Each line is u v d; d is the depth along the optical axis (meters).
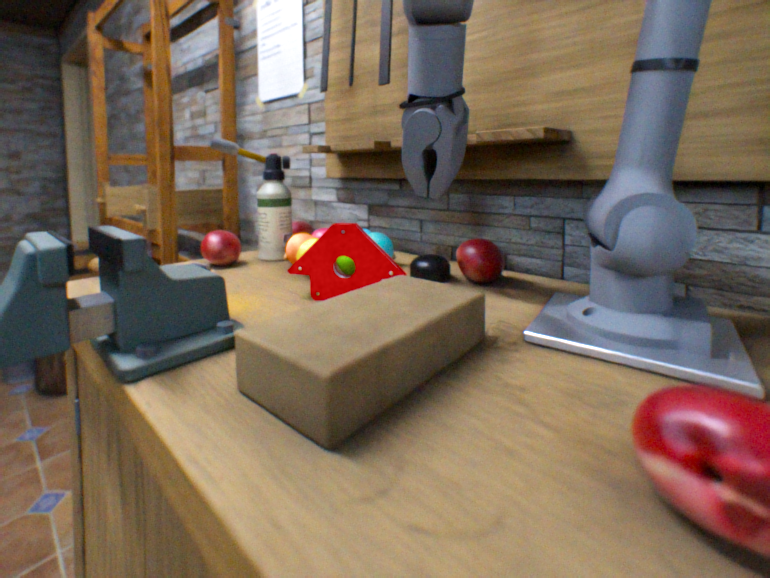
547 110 0.585
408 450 0.244
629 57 0.510
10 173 3.305
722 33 0.449
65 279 0.307
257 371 0.291
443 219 0.768
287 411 0.269
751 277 0.470
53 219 3.512
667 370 0.322
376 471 0.228
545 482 0.218
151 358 0.344
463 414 0.279
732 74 0.445
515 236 0.668
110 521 0.467
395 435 0.259
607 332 0.369
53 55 3.475
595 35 0.535
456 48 0.454
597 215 0.390
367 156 0.851
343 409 0.250
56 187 3.517
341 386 0.248
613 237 0.357
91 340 0.401
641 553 0.180
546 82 0.584
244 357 0.303
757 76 0.432
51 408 1.797
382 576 0.170
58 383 1.895
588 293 0.534
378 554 0.179
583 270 0.593
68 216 3.586
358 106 0.862
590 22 0.539
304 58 1.048
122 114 2.240
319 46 1.001
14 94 3.306
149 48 1.757
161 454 0.263
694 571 0.174
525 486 0.216
